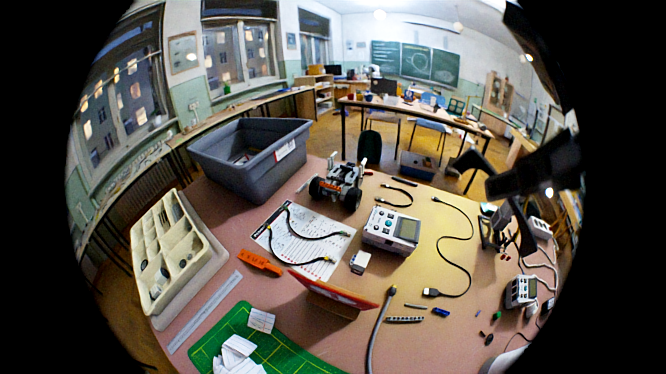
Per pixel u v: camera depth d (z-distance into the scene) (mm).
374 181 484
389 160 1903
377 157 1749
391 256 294
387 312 206
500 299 131
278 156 416
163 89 1186
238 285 252
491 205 323
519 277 112
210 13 1057
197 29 1048
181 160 1161
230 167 319
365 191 452
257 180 383
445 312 172
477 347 77
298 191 457
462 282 209
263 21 2030
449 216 349
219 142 594
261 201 420
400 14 2869
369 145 1726
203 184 525
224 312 201
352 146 2224
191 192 490
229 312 201
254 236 349
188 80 1381
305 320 208
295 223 378
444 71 3323
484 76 2589
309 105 3156
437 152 2044
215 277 258
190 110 1601
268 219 389
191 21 876
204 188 505
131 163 1012
